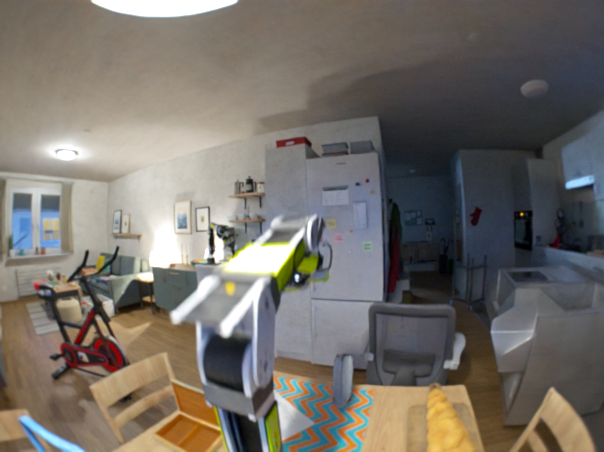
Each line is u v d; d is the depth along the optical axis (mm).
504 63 1127
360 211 1842
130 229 3957
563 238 2175
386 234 2397
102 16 625
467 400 500
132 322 2670
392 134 2938
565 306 977
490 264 3183
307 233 397
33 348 1187
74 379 1120
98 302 1333
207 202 3193
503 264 3095
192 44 1136
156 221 3623
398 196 5911
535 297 1148
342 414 558
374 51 1333
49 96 1013
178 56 1219
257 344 200
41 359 1109
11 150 1393
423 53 1278
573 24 405
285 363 2057
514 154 2990
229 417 230
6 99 649
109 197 4349
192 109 2019
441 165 4482
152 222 3667
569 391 526
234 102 2008
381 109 2238
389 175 5658
